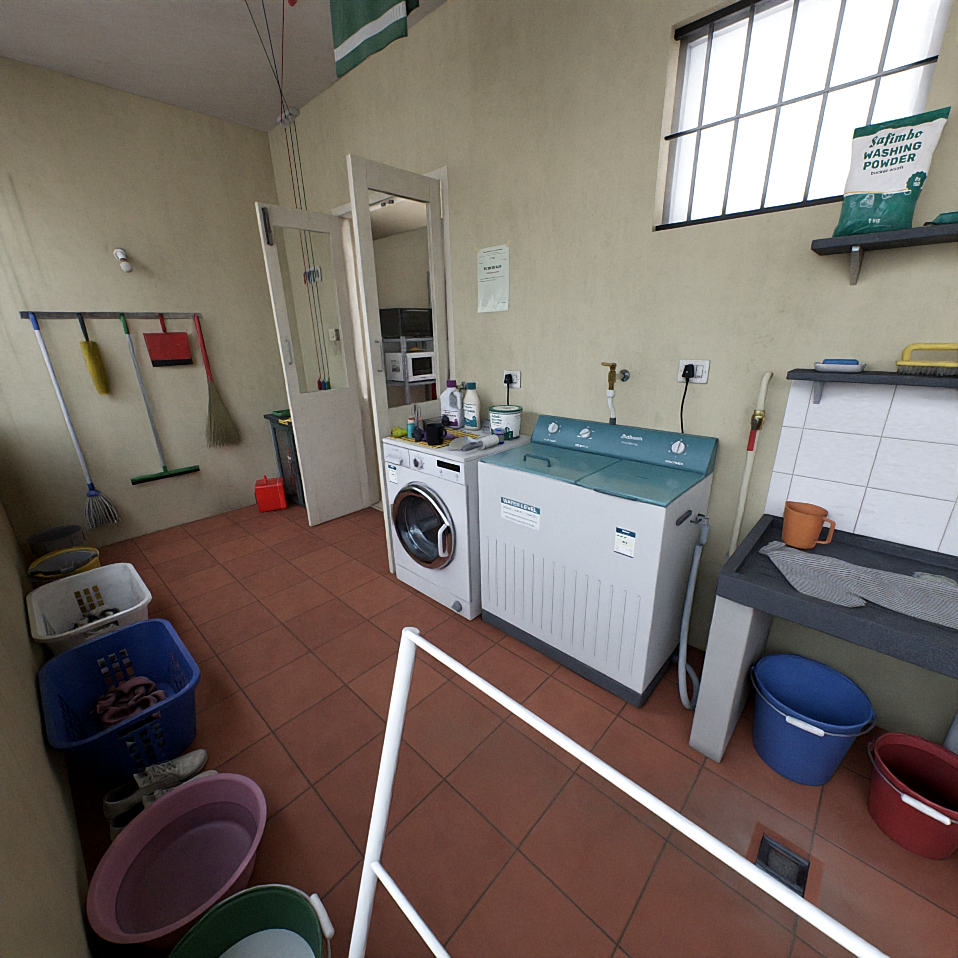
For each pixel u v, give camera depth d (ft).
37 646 6.109
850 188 3.871
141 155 9.035
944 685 4.617
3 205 7.855
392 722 1.189
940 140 3.700
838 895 3.631
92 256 8.825
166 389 10.193
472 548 6.702
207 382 10.685
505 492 5.896
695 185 5.273
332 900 3.671
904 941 3.354
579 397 6.677
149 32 6.994
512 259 6.847
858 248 3.855
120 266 9.162
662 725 5.206
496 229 6.902
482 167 6.783
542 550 5.713
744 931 3.429
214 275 10.403
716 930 3.438
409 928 3.488
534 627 6.202
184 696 4.705
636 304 5.745
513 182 6.491
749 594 3.954
